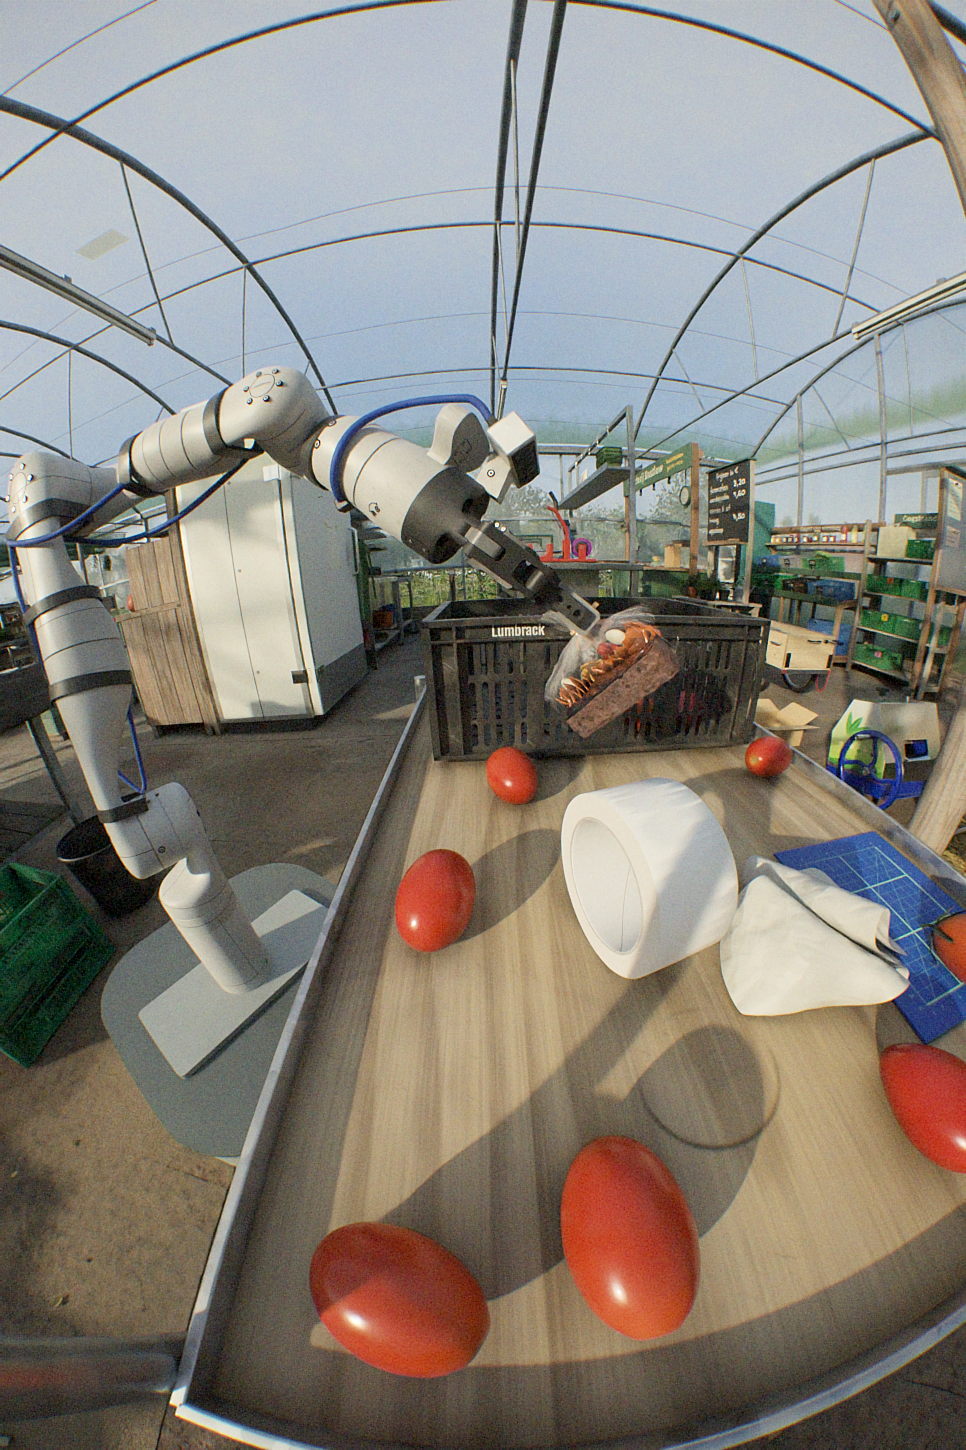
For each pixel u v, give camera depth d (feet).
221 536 5.784
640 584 13.872
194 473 0.898
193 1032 1.243
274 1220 0.262
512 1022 0.577
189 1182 1.080
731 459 14.907
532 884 0.898
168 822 1.159
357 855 0.937
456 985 0.654
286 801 4.976
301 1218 0.272
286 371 0.725
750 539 8.609
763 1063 0.427
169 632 6.499
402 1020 0.585
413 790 1.333
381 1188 0.325
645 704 1.398
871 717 3.720
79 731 0.951
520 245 3.384
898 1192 0.170
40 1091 1.212
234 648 6.626
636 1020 0.553
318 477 0.887
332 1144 0.377
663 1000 0.579
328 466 0.833
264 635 6.543
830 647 6.685
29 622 0.849
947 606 6.391
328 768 5.852
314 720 7.473
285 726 7.379
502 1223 0.284
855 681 9.085
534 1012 0.592
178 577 6.078
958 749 1.141
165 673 6.840
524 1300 0.191
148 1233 0.748
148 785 5.431
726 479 8.893
